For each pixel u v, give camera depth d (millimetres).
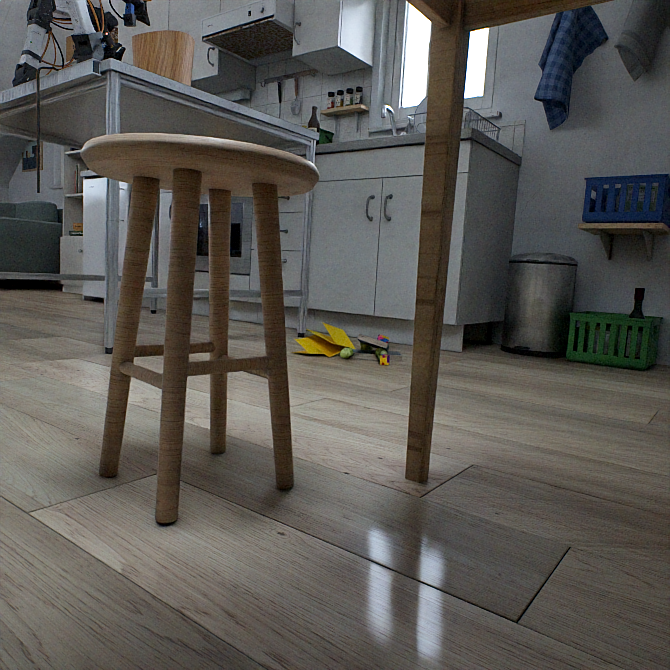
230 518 686
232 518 687
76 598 507
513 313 2412
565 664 458
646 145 2326
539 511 763
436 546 645
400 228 2392
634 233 2299
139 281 757
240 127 2316
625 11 2345
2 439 925
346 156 2539
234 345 2162
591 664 460
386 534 668
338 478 839
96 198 3757
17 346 1845
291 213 2755
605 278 2449
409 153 2345
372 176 2461
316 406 1276
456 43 759
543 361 2223
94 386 1343
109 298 1780
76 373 1479
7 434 951
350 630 485
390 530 679
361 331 2628
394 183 2397
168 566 570
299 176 683
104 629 467
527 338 2366
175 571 562
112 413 774
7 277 2613
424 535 671
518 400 1467
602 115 2420
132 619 482
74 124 2436
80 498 718
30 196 5548
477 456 983
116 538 621
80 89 1820
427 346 816
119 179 775
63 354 1750
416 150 2325
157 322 2809
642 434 1197
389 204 2418
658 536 707
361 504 750
